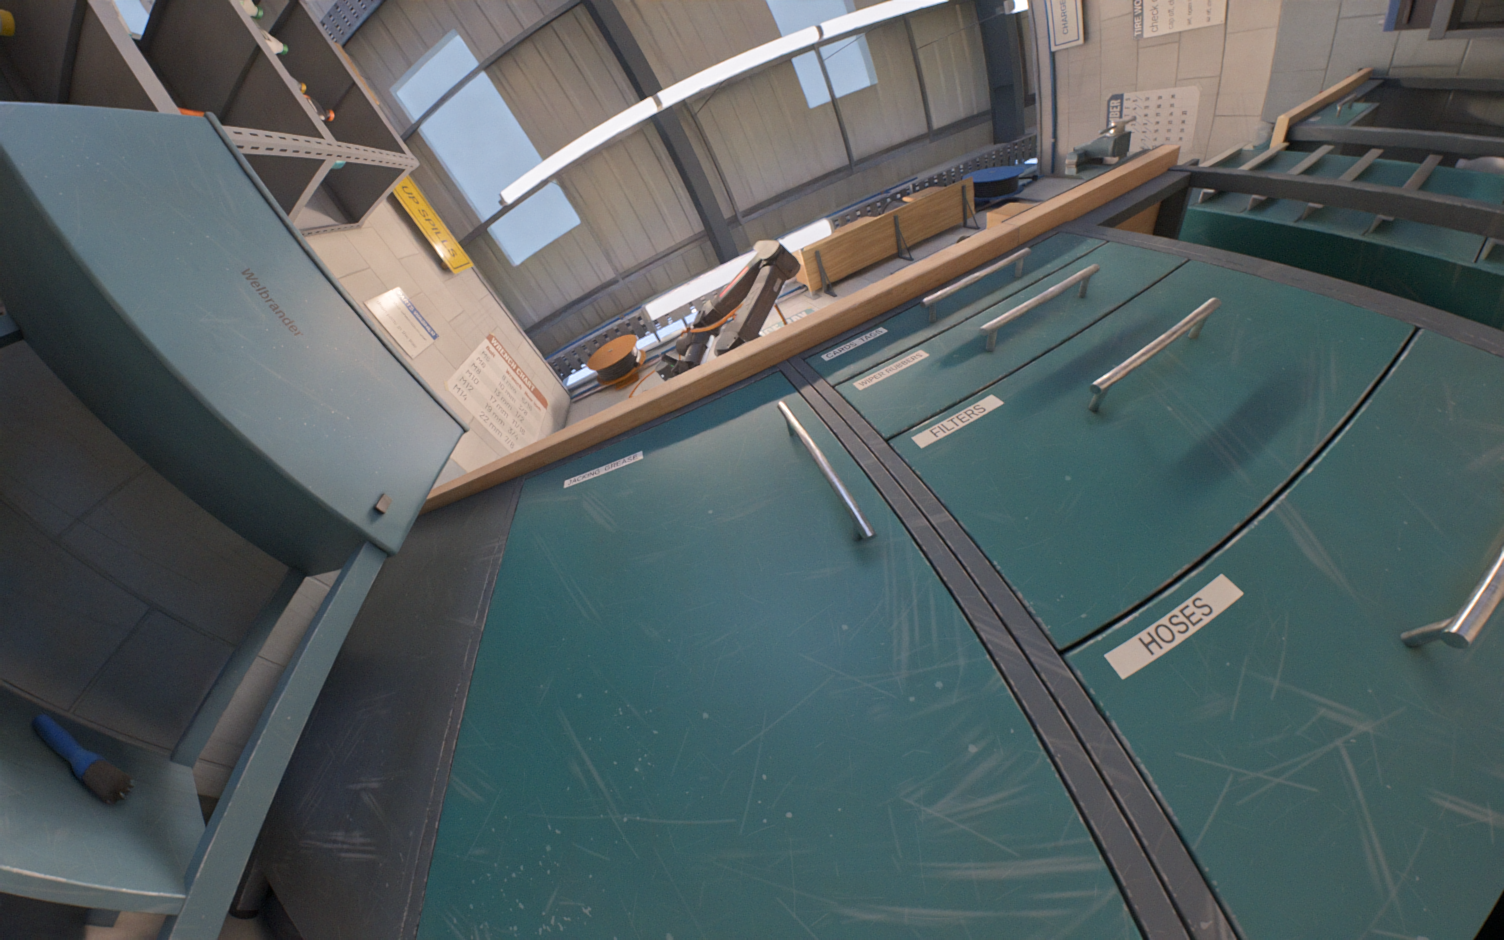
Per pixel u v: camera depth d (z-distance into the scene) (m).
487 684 0.296
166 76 0.342
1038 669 0.092
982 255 0.354
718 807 0.133
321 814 0.190
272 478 0.265
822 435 0.343
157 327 0.170
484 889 0.117
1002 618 0.126
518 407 1.683
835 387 0.384
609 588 0.339
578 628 0.314
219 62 0.376
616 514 0.428
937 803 0.078
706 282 1.609
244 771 0.105
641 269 3.351
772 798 0.125
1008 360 0.244
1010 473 0.182
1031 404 0.201
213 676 0.269
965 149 2.301
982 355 0.271
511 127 2.658
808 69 2.204
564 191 2.822
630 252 3.364
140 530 0.265
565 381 3.108
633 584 0.329
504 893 0.113
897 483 0.252
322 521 0.311
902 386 0.319
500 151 2.797
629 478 0.472
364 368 0.415
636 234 3.246
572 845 0.138
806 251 1.535
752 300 0.626
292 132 0.536
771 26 1.927
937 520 0.202
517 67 2.224
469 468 1.168
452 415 0.555
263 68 0.421
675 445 0.476
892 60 1.922
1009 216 0.362
